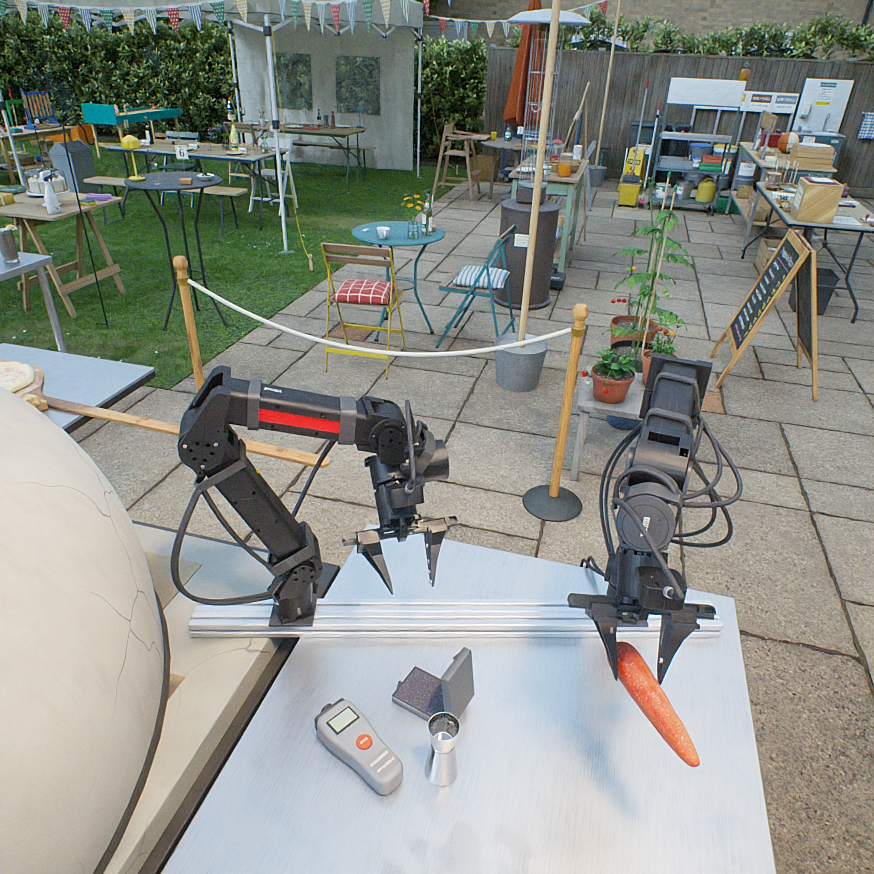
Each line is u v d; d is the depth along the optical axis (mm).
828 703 2204
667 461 780
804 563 2807
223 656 1051
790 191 6091
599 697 1006
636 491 749
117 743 795
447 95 11210
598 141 9957
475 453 3472
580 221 8163
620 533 730
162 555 1246
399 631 1089
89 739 739
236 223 7194
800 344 4369
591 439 3636
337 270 6131
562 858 805
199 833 816
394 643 1083
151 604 974
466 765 904
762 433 3756
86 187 8244
